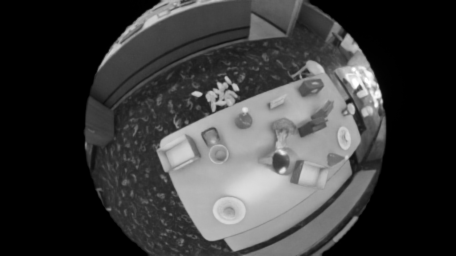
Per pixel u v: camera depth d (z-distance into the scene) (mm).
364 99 807
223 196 630
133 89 1708
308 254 941
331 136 707
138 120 1542
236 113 749
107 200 1138
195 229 1171
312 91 731
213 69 1729
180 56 1690
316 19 1727
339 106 768
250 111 751
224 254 1056
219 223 585
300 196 617
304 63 1794
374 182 1157
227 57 1795
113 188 1236
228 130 723
